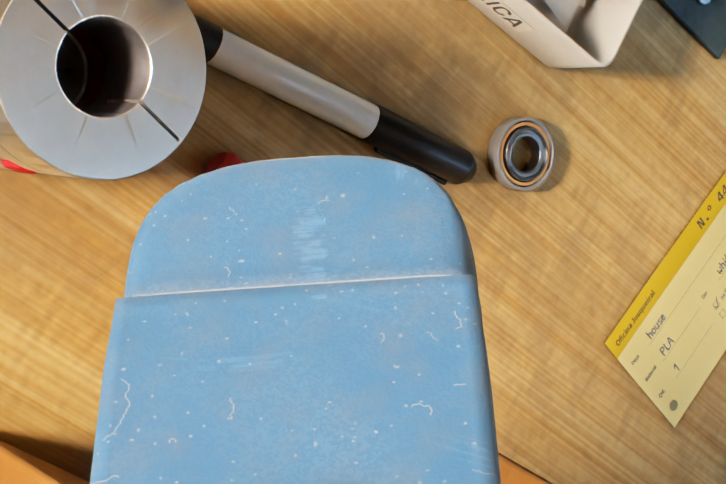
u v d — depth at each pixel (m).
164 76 0.421
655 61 0.644
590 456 0.641
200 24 0.508
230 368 0.143
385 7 0.565
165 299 0.150
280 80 0.527
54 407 0.504
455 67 0.585
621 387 0.648
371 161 0.164
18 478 0.435
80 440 0.510
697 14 0.650
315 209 0.159
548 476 0.629
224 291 0.151
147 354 0.145
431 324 0.145
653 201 0.650
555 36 0.573
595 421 0.641
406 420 0.137
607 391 0.644
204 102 0.526
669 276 0.658
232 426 0.139
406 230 0.156
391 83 0.569
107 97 0.440
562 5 0.594
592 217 0.631
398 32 0.569
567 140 0.620
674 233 0.659
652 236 0.651
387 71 0.568
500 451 0.613
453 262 0.153
